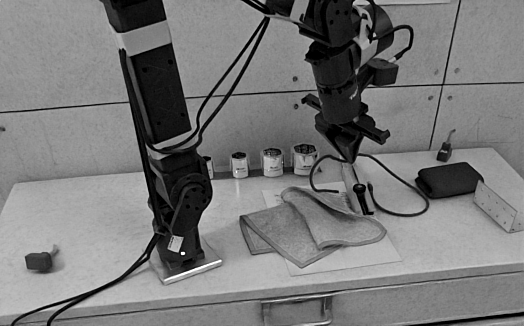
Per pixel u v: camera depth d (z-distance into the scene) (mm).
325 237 734
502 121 959
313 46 654
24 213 813
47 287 683
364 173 905
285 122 897
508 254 737
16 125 824
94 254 735
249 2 590
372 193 842
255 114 878
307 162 875
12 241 758
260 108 872
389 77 717
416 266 716
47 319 663
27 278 696
